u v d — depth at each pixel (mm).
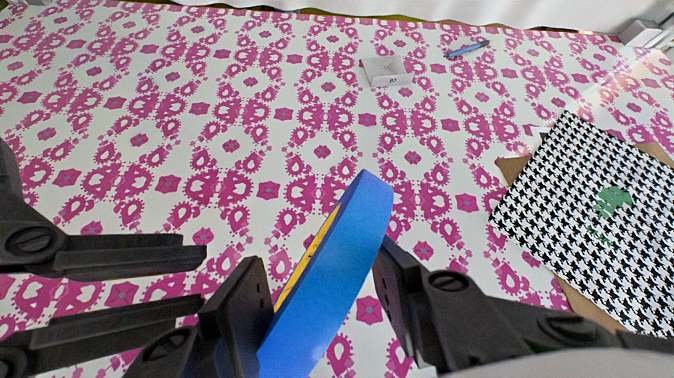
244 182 315
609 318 256
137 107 366
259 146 341
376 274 90
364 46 454
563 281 271
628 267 280
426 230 294
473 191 321
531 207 311
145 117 358
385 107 385
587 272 276
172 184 310
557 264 278
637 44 480
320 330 69
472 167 339
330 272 72
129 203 296
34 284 252
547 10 475
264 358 71
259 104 378
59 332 59
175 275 261
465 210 308
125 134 342
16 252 63
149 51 425
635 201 321
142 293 252
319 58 433
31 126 343
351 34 469
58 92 374
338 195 311
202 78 399
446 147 353
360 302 255
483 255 283
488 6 465
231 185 312
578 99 409
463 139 361
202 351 53
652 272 279
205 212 294
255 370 68
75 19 459
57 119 350
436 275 60
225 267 266
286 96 388
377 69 421
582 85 426
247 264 84
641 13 473
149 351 51
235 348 59
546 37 489
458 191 320
